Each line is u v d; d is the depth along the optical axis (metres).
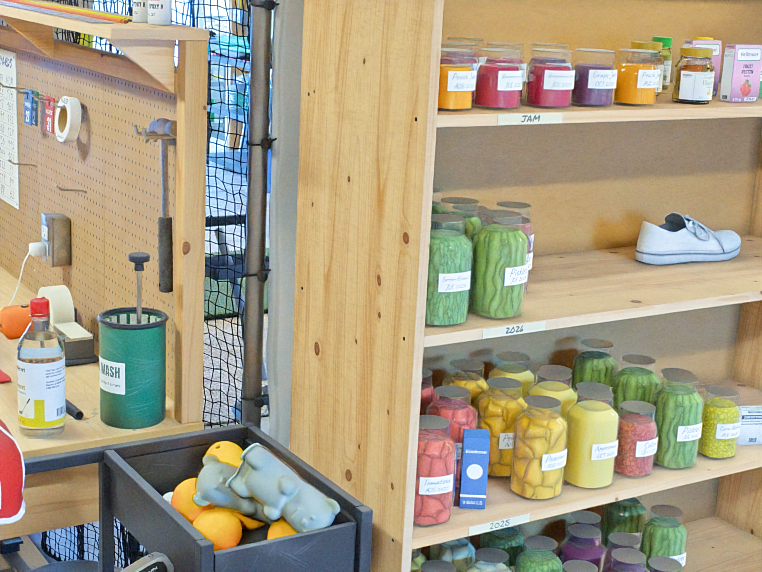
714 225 2.900
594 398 2.332
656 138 2.744
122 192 2.694
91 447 2.354
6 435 2.032
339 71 2.153
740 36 2.804
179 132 2.330
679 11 2.693
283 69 2.397
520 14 2.479
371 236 2.113
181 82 2.302
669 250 2.611
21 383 2.324
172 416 2.489
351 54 2.115
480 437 2.229
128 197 2.667
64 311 2.822
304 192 2.295
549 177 2.613
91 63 2.687
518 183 2.574
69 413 2.453
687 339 2.942
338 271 2.217
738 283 2.491
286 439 2.557
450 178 2.483
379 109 2.057
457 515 2.229
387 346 2.102
